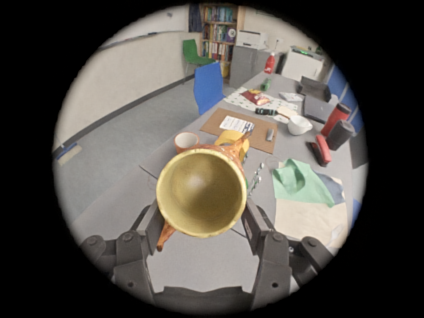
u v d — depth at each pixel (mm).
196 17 2003
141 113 2001
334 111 566
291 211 396
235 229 361
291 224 371
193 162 148
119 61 1588
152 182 443
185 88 2623
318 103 849
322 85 1087
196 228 91
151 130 1747
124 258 55
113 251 62
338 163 534
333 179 477
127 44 1544
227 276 290
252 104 811
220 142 455
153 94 2329
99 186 1196
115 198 399
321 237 344
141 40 1669
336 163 533
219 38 2357
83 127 1590
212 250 326
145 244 74
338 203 408
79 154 1435
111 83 1651
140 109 2075
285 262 55
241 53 2176
